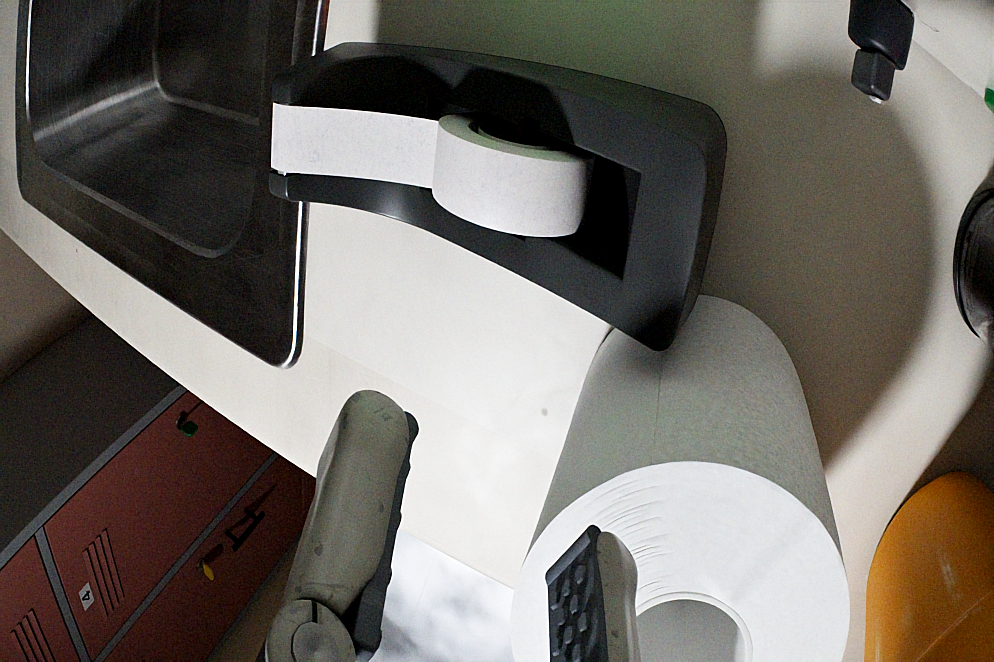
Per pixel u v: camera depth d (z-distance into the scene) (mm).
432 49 196
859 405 203
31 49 332
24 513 538
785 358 199
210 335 326
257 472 1149
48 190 362
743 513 131
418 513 306
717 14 181
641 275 164
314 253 277
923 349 184
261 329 303
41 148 365
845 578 125
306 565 70
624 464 144
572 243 185
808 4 166
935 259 171
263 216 279
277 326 298
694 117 159
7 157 391
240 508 1108
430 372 274
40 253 400
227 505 1055
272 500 1241
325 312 286
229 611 1132
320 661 60
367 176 193
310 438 318
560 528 152
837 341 200
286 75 179
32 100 352
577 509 149
